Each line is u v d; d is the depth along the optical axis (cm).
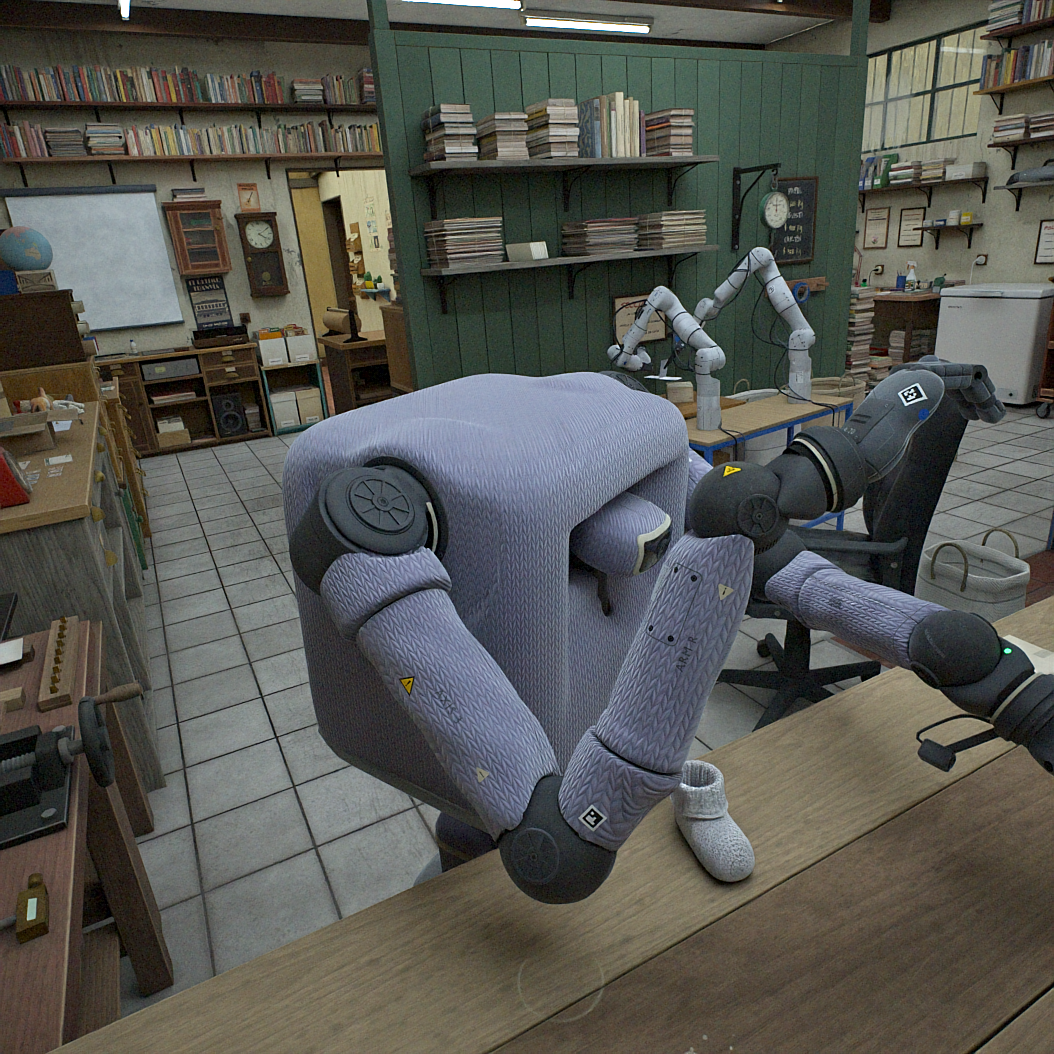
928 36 628.6
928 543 352.2
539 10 600.7
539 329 358.8
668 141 338.6
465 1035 55.5
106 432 331.8
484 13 599.1
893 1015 54.7
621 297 373.3
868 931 61.2
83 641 133.7
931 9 618.8
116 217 604.7
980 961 58.1
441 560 71.4
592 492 72.7
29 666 126.5
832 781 77.9
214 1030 57.3
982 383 54.9
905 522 185.4
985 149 606.7
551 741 76.6
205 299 654.2
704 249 359.4
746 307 415.2
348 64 655.4
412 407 84.8
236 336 632.9
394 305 360.2
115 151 579.0
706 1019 55.4
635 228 341.4
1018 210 594.6
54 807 90.4
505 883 68.5
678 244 354.6
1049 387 539.3
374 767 88.1
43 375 348.8
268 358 649.4
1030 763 78.3
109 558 219.5
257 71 607.6
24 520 187.3
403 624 61.3
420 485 69.0
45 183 579.8
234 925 176.6
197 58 603.0
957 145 625.3
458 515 68.3
